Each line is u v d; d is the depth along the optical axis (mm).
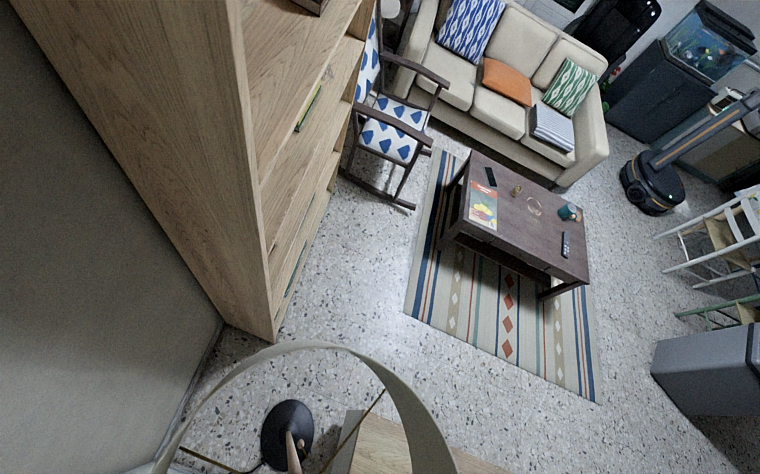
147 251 795
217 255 827
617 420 2164
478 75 2630
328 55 732
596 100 2680
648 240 3090
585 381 2207
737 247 2467
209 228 695
